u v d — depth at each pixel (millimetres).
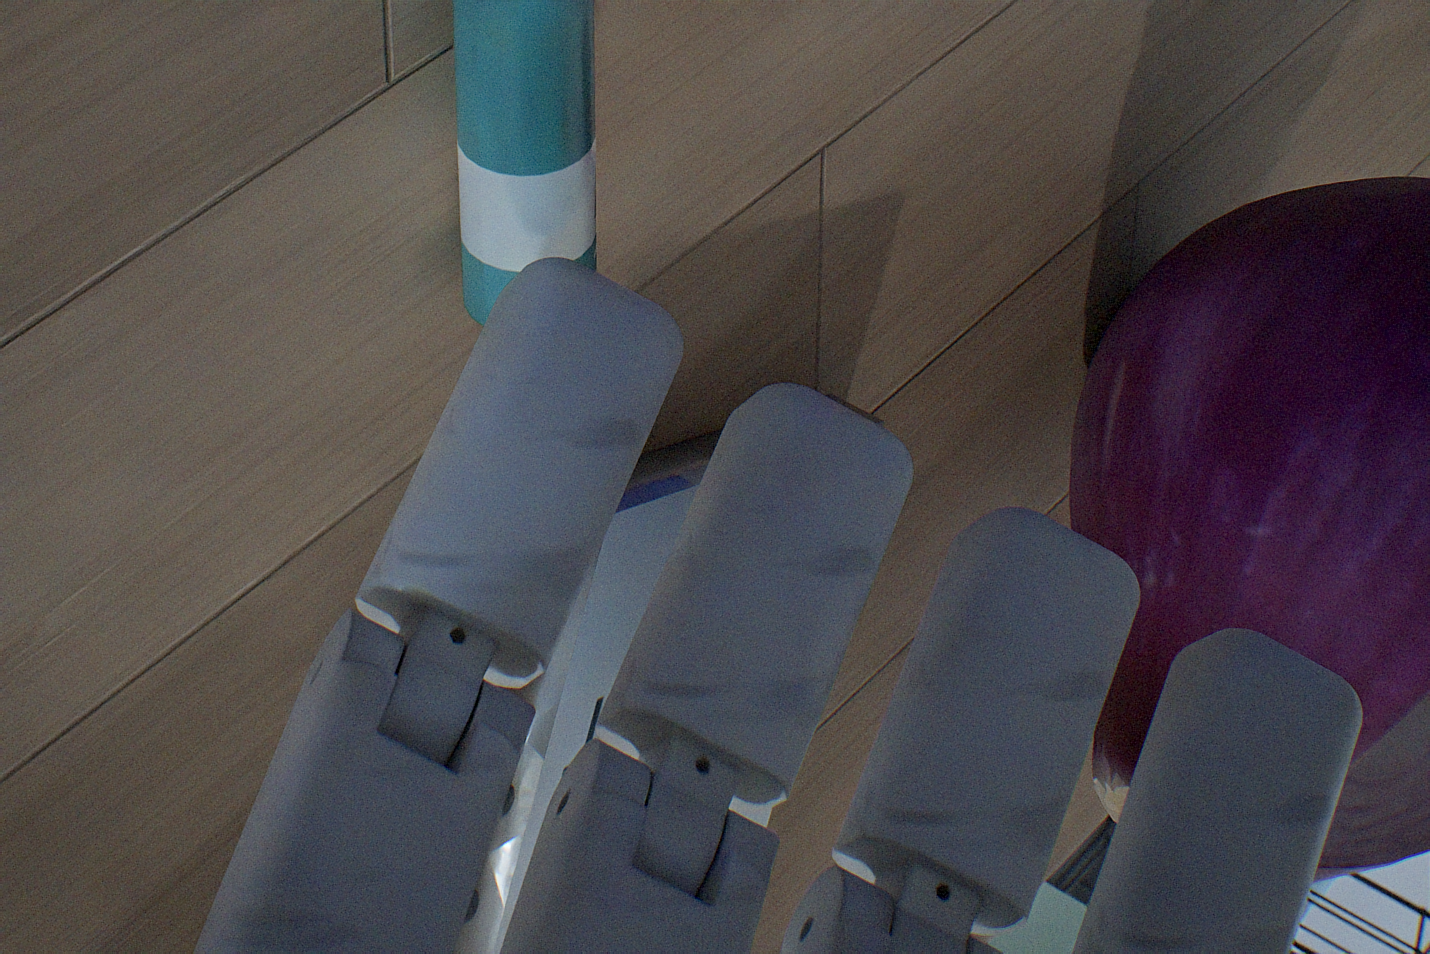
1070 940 1757
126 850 281
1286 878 267
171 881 287
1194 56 387
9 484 253
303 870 237
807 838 381
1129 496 365
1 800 266
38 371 251
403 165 277
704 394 328
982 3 343
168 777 282
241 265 265
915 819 260
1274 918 266
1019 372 381
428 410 292
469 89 272
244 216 263
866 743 384
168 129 252
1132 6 370
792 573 264
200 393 267
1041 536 271
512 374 263
